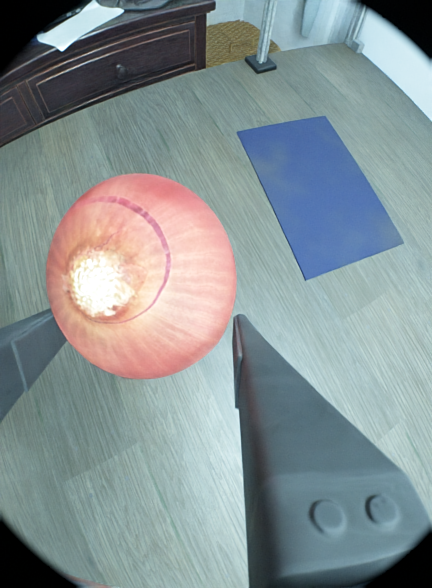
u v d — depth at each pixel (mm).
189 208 80
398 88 636
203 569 292
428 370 390
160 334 72
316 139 530
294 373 64
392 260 451
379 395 375
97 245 60
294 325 402
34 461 318
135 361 77
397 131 569
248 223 455
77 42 547
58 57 551
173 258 69
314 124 545
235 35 1010
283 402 54
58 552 282
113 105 534
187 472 330
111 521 304
